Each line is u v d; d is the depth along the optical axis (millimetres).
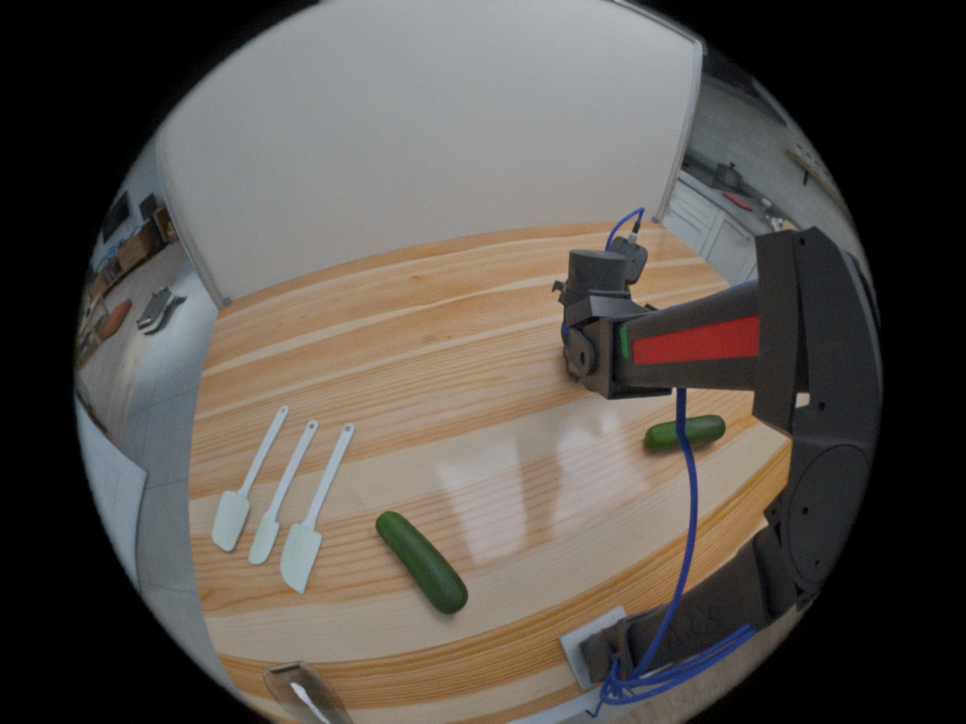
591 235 811
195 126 292
